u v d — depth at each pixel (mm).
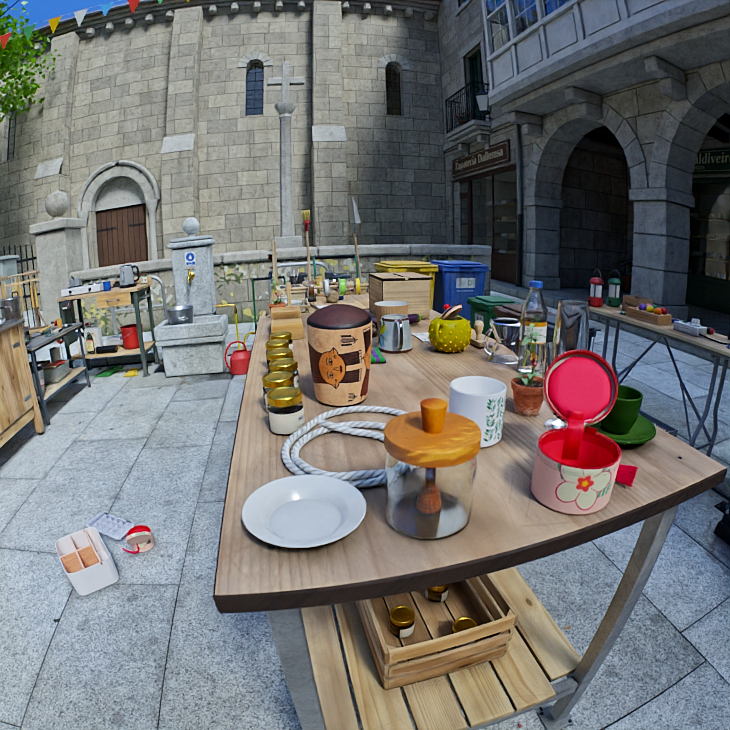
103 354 3626
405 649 700
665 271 4456
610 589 1217
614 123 4680
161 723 768
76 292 3411
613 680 851
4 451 2156
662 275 4469
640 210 4650
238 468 577
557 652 781
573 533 414
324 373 766
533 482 491
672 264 4441
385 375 966
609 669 894
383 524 457
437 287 4212
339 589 364
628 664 890
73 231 4865
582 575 1316
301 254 5444
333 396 781
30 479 1886
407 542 425
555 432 521
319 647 861
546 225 7324
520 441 635
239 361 3713
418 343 1241
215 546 1565
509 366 1010
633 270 4996
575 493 434
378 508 487
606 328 2231
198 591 1310
